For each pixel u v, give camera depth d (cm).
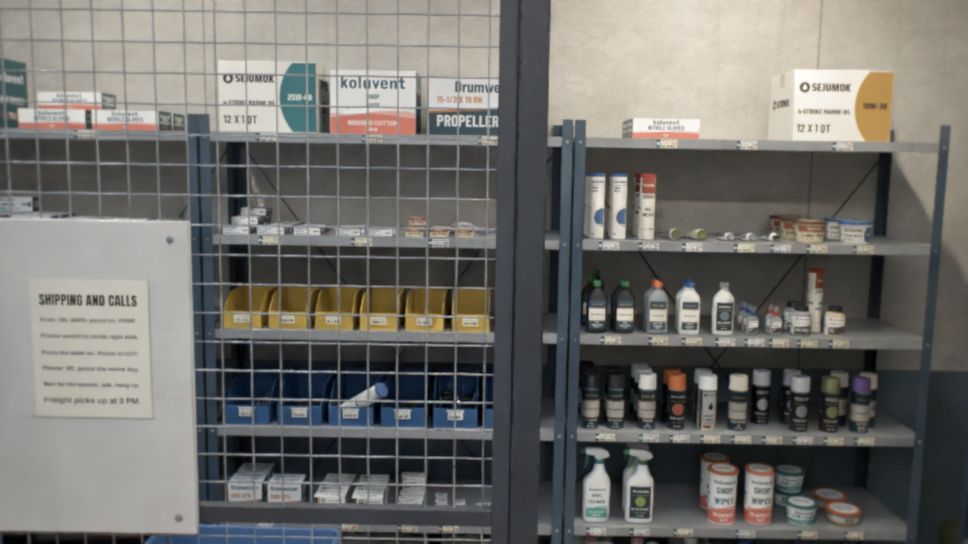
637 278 352.3
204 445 313.4
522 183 143.1
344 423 314.7
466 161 346.5
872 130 300.7
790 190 347.4
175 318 145.9
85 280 144.8
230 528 196.1
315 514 152.1
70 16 339.8
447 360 357.1
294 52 341.2
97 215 350.0
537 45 140.2
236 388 326.6
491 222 349.6
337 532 194.4
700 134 344.6
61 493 150.0
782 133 310.6
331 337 308.0
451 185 347.7
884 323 340.0
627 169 346.6
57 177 348.0
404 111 300.6
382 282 353.0
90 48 341.3
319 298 316.1
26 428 148.5
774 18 338.7
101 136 299.2
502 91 142.4
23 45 341.3
